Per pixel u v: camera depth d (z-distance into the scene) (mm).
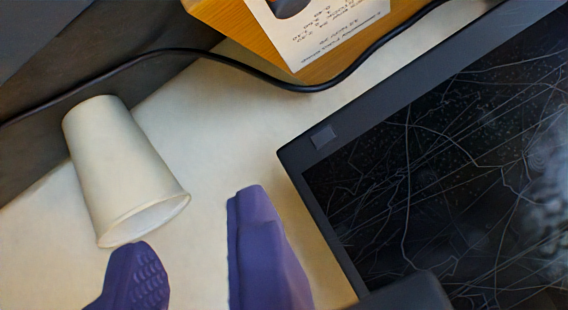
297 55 392
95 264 596
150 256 178
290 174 345
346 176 334
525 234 303
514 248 304
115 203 465
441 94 322
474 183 313
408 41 504
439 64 323
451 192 316
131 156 481
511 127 309
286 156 346
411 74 328
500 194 308
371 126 332
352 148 334
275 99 542
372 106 333
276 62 386
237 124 553
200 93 567
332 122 339
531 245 302
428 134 322
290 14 215
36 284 620
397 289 89
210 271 554
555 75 304
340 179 335
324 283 517
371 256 326
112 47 448
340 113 338
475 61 317
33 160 550
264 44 350
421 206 320
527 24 311
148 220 540
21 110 458
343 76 460
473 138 315
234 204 166
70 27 361
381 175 328
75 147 492
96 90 495
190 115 570
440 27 496
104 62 461
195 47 521
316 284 519
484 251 309
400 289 88
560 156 301
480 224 310
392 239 324
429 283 87
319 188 338
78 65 445
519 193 305
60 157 577
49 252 616
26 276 624
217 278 551
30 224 626
